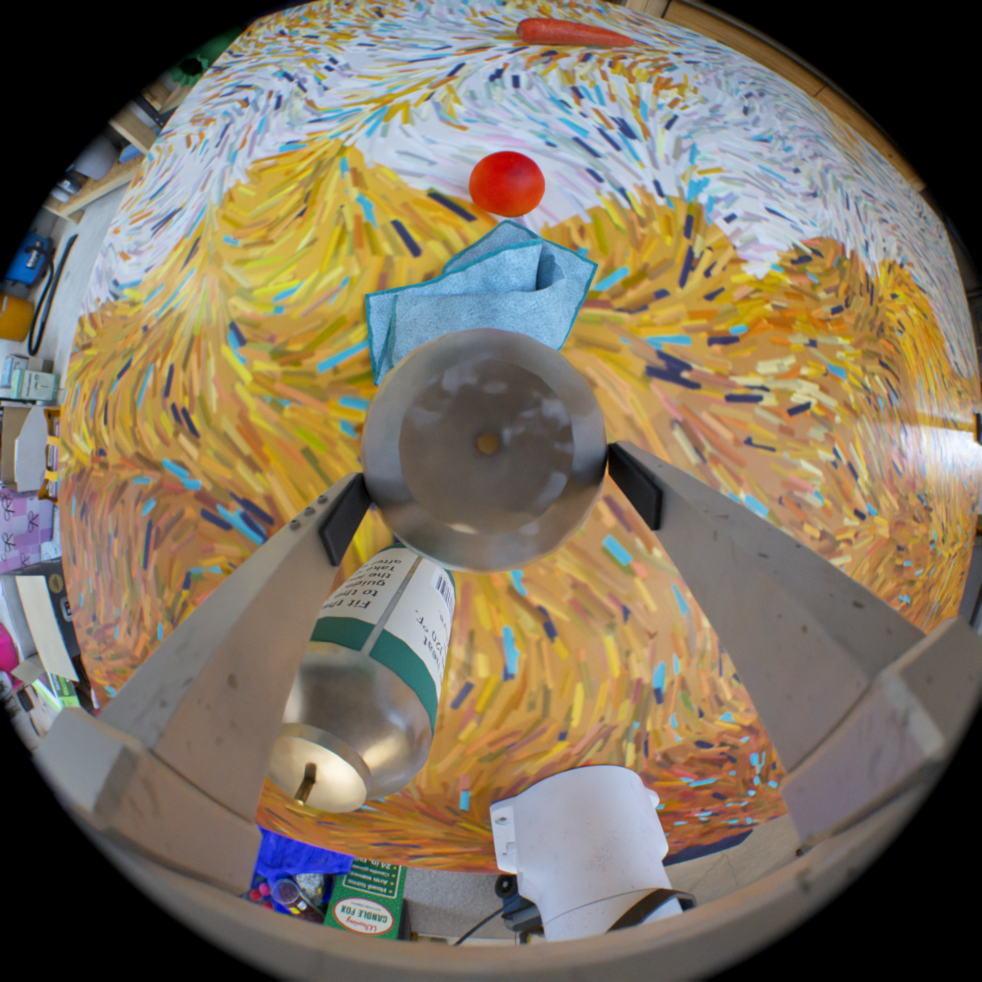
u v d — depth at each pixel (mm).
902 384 264
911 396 266
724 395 258
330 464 252
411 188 234
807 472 267
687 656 277
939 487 281
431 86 219
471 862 297
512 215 224
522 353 81
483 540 82
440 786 281
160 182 211
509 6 198
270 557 59
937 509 284
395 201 235
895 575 287
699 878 1277
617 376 254
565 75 221
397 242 239
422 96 221
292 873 620
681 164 236
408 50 209
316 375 246
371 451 85
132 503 247
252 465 250
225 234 228
